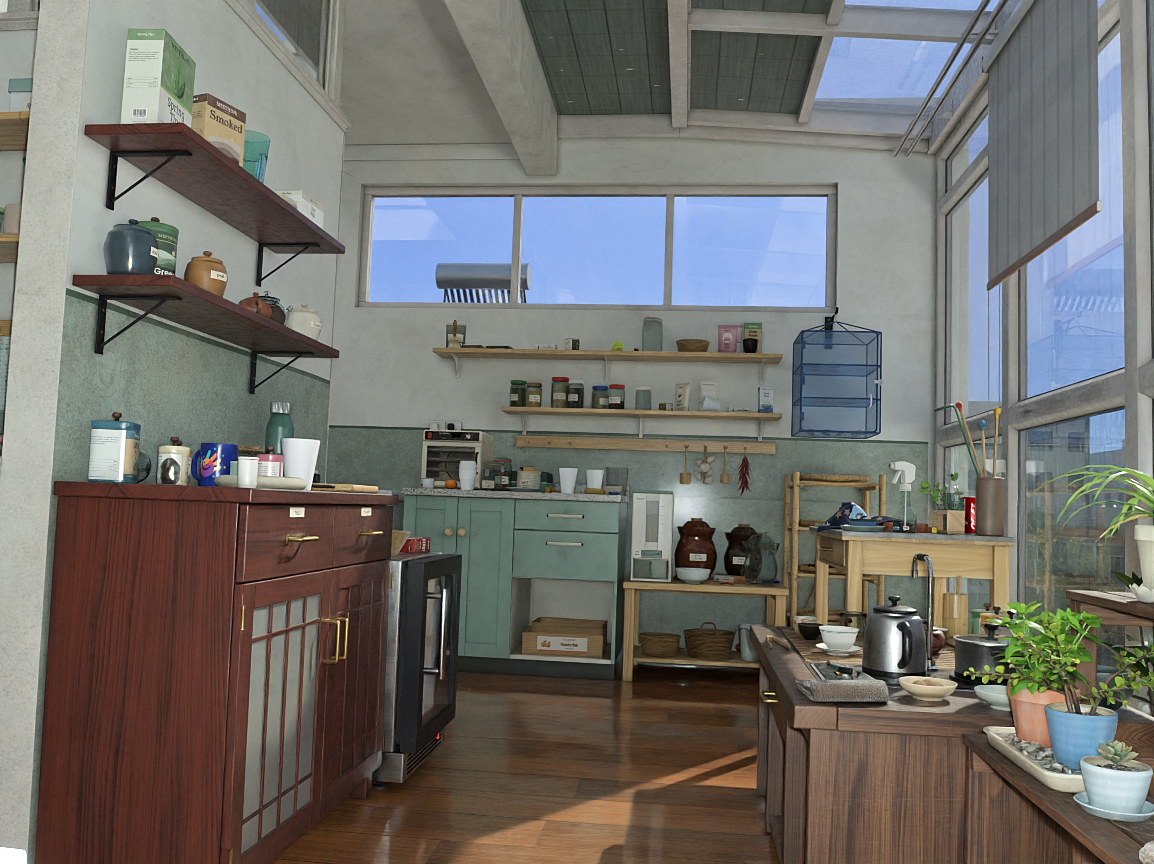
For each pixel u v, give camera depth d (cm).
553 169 513.5
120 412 202.9
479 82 445.9
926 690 170.6
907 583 485.9
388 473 521.3
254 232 253.8
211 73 236.7
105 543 179.9
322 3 324.7
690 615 497.2
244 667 177.4
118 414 187.8
